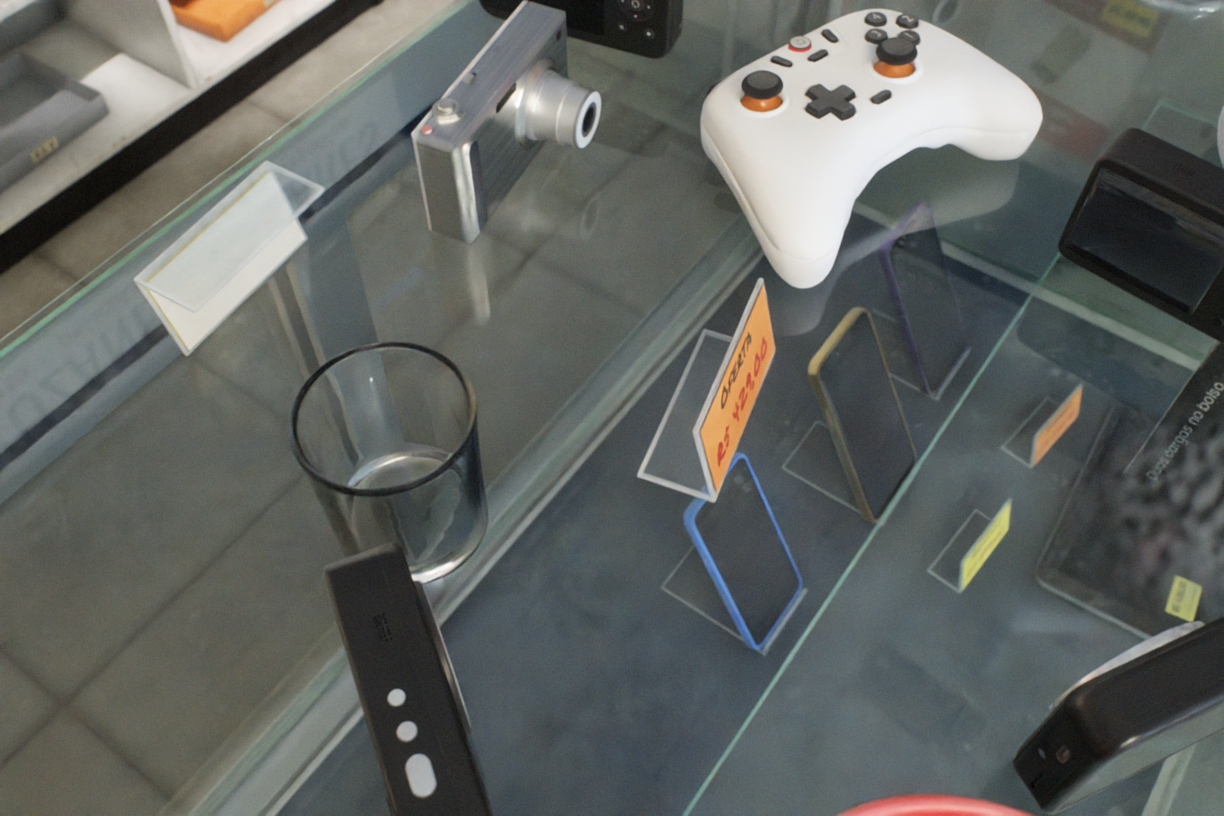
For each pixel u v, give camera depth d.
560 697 0.826
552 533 0.906
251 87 1.984
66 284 1.734
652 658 0.843
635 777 0.792
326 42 2.078
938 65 0.474
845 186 0.445
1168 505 0.908
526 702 0.824
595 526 0.909
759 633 0.835
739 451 0.951
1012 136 0.484
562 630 0.857
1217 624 0.307
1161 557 0.880
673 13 0.523
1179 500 0.910
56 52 1.899
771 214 0.442
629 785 0.789
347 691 0.826
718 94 0.470
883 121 0.457
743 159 0.453
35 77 1.856
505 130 0.466
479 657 0.845
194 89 1.842
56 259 1.765
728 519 0.787
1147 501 0.910
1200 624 0.318
